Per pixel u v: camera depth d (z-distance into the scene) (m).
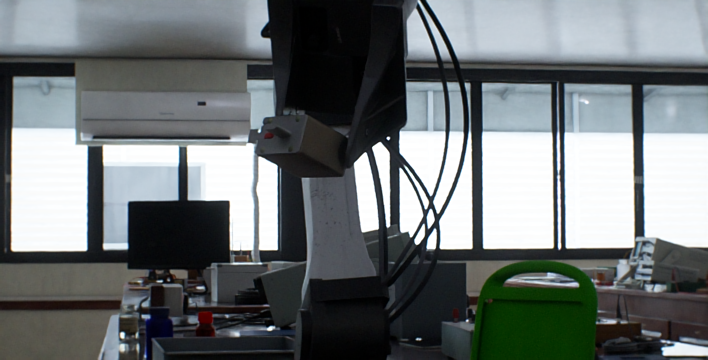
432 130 11.259
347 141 1.017
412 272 3.155
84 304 9.650
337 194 1.342
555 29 9.544
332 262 1.303
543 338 2.090
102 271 9.693
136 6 8.822
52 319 9.620
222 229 6.216
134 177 10.069
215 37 9.441
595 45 9.898
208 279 6.475
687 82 10.471
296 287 3.547
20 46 9.443
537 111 11.455
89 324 9.661
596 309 2.027
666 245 6.959
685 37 9.796
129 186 10.060
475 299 10.112
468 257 10.125
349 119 1.379
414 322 3.151
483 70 10.210
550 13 9.238
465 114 1.273
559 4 9.082
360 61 1.075
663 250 6.956
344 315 1.274
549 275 9.312
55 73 9.698
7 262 9.582
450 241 11.286
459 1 8.966
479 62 10.173
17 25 9.053
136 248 6.302
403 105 1.060
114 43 9.470
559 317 2.075
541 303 2.107
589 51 10.021
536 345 2.097
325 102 1.086
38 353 9.593
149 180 10.086
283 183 9.921
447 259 10.098
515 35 9.634
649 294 6.446
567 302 2.070
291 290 3.546
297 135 0.985
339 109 1.085
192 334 3.476
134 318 3.218
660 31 9.656
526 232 11.398
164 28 9.230
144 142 9.753
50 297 9.610
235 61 9.888
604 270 8.461
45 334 9.607
